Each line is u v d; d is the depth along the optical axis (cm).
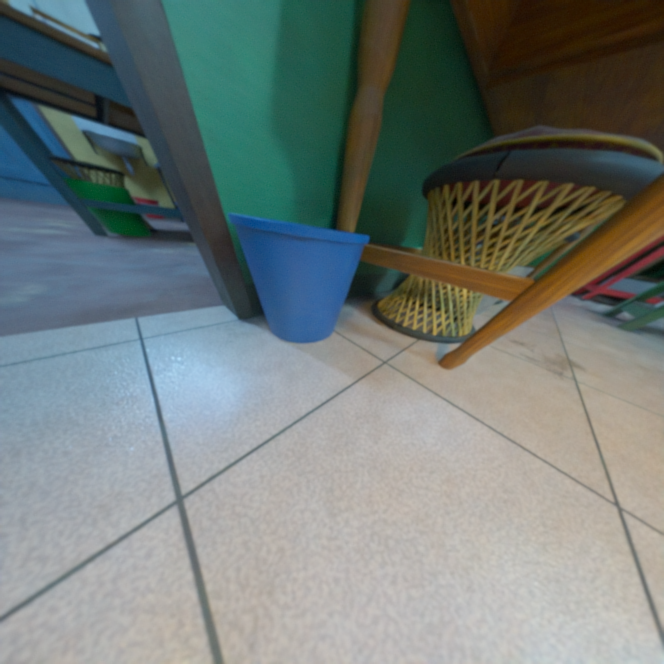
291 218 32.6
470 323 45.9
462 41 29.8
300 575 12.3
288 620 10.9
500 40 29.2
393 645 10.7
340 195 32.9
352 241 20.4
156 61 15.6
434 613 11.8
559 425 27.3
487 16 25.6
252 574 12.1
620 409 32.7
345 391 27.0
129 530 12.9
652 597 13.8
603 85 29.4
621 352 57.4
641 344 67.5
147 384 23.2
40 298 36.4
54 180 75.4
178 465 16.5
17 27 55.3
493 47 29.3
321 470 17.8
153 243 95.4
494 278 23.6
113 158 185.0
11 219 95.6
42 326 29.6
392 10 18.8
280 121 23.1
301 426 21.4
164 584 11.3
